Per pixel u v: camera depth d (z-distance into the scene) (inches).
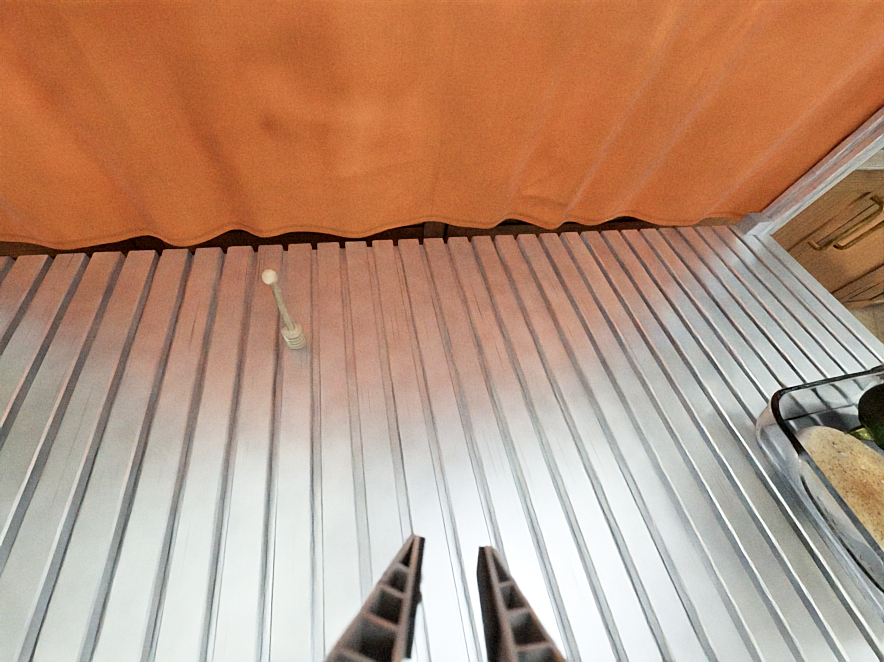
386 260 17.21
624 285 18.25
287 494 11.00
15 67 10.47
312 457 11.95
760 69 14.93
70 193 13.57
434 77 12.91
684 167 18.78
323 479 11.36
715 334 17.39
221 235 20.76
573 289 17.63
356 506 11.30
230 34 10.55
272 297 15.15
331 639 9.22
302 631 9.24
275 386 13.30
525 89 13.48
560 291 17.44
